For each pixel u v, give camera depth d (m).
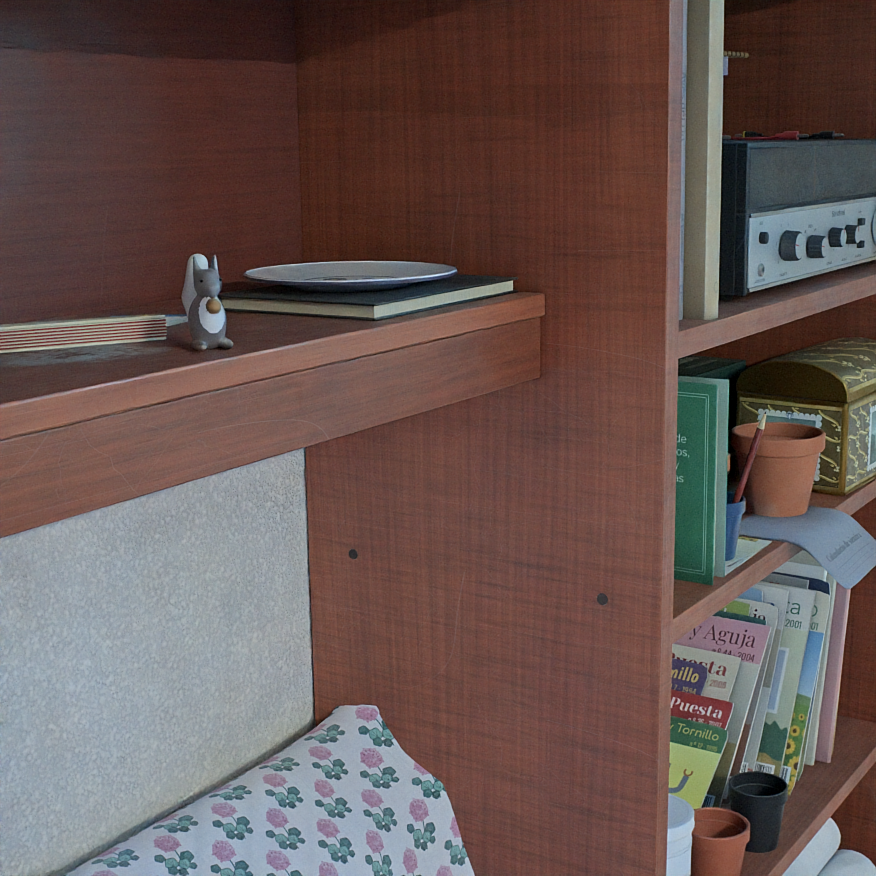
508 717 1.424
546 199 1.294
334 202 1.427
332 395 1.065
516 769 1.430
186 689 1.395
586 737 1.377
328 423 1.065
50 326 1.006
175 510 1.357
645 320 1.262
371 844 1.383
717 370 1.848
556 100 1.271
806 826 1.778
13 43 1.126
